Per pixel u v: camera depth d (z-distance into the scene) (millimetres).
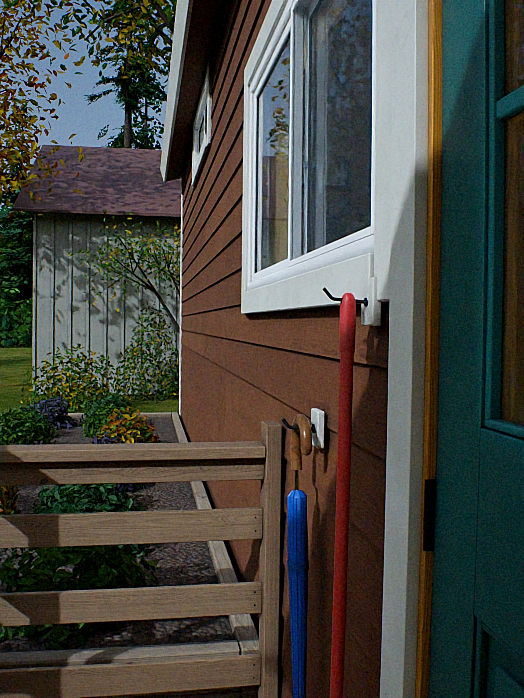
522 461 688
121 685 1815
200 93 4741
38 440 5441
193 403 5368
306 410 1604
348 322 1082
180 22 3580
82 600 1790
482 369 777
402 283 938
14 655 1918
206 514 1844
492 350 766
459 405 831
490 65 762
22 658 1902
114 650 1969
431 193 889
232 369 2974
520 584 686
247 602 1872
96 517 1791
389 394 985
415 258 901
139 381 11115
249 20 2590
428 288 898
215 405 3713
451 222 856
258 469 1857
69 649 2053
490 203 765
